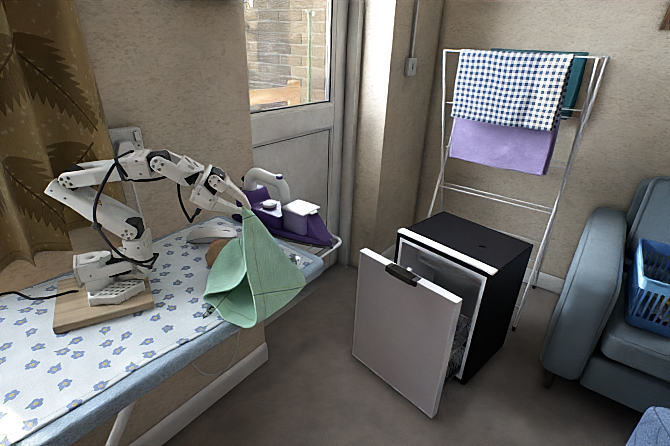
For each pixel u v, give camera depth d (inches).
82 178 22.62
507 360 69.40
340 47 73.71
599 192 77.45
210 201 24.98
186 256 32.45
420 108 88.89
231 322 25.28
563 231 84.02
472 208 94.93
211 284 27.01
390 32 70.42
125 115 36.85
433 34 83.29
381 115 77.33
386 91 74.88
